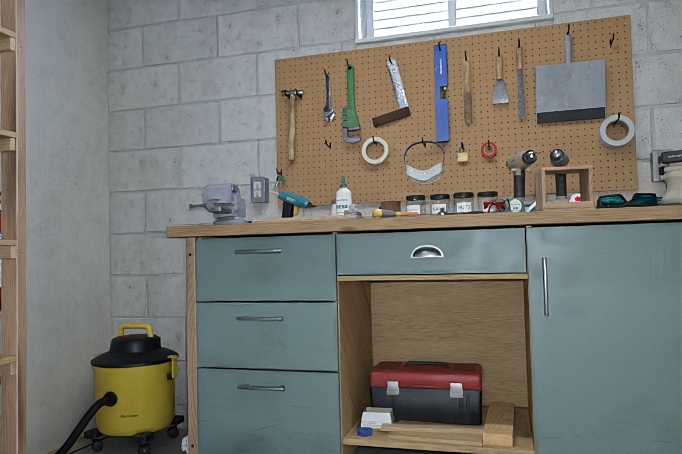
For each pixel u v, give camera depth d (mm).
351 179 2427
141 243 2726
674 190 1697
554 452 1680
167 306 2676
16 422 1777
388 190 2382
